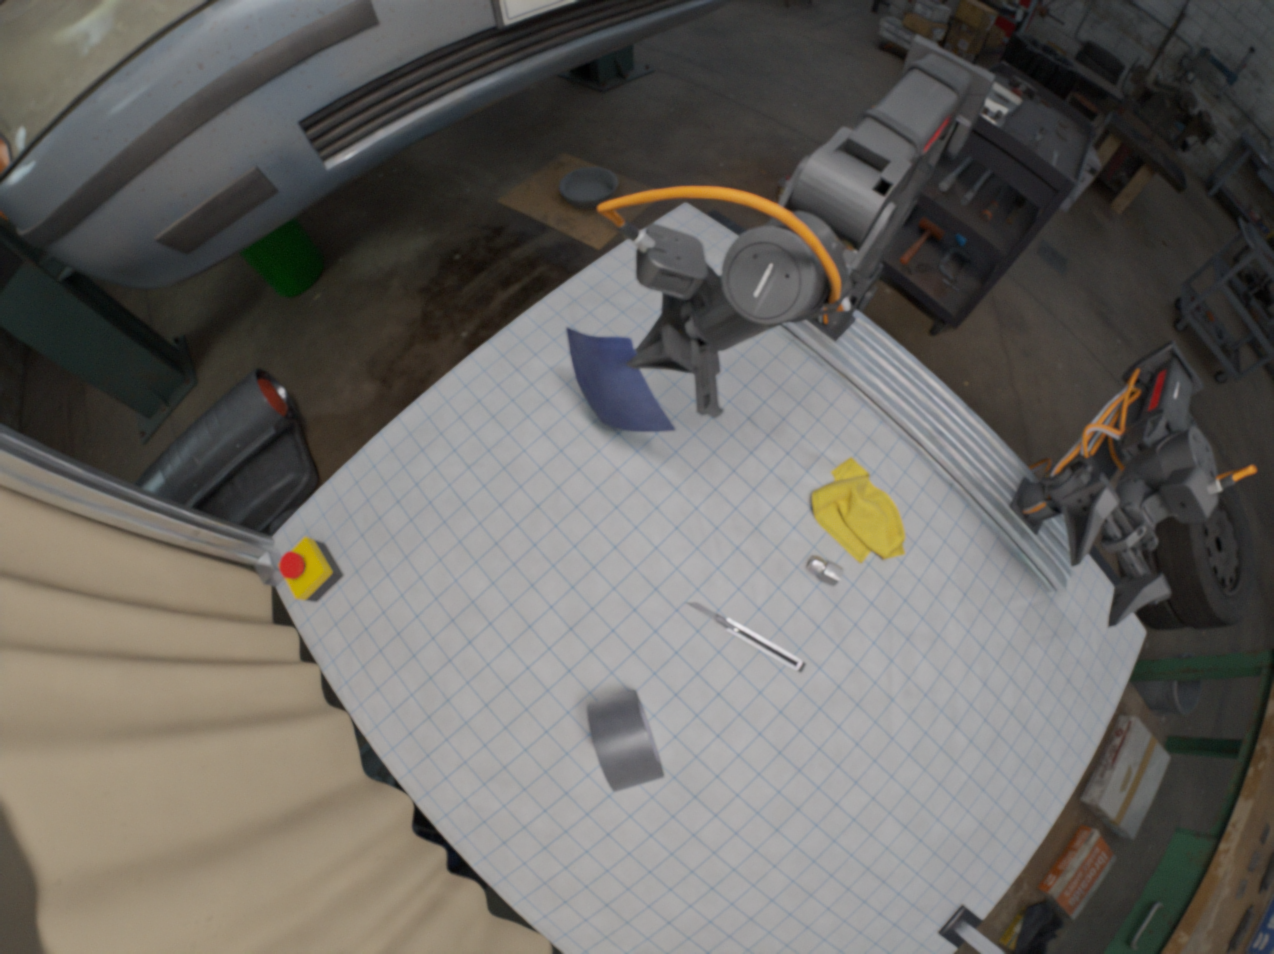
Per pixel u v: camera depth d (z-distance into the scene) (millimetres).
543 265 1741
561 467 672
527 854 486
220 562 525
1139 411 442
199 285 1894
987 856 436
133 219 317
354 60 354
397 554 633
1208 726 919
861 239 278
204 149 317
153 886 148
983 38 2326
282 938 211
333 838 346
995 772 484
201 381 1650
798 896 450
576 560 626
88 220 277
